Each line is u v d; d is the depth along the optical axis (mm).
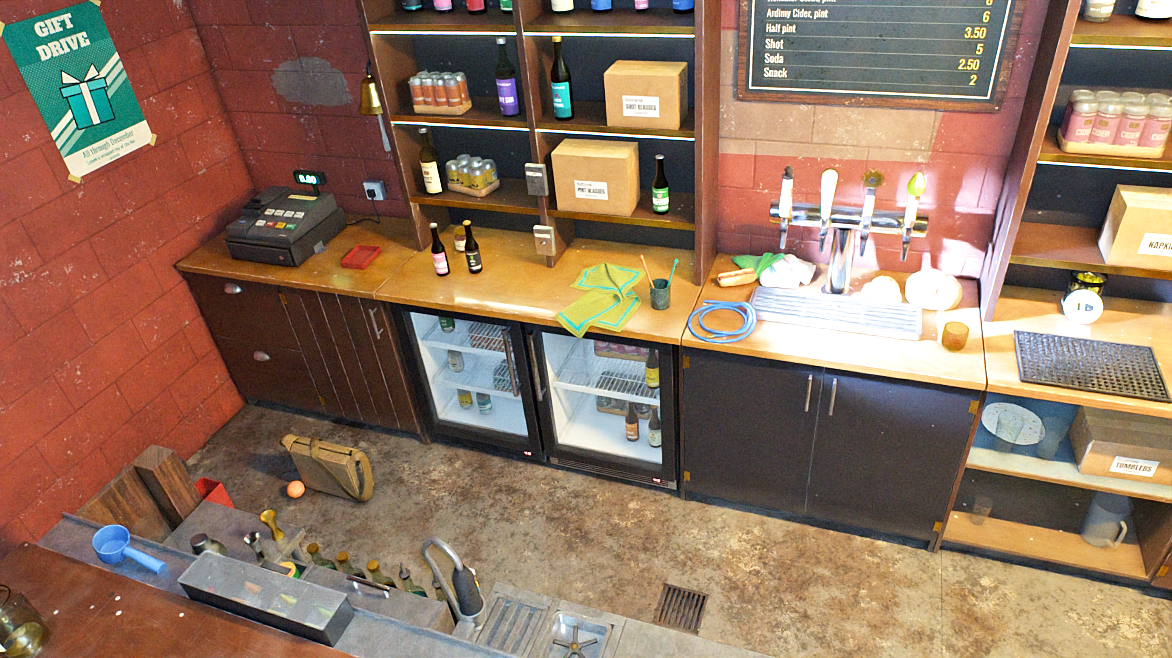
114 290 3186
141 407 3394
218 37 3369
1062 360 2388
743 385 2729
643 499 3264
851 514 2923
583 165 2807
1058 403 2840
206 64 3466
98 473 3230
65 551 1921
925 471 2673
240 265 3367
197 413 3706
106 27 2982
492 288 3037
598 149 2820
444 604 1972
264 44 3305
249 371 3776
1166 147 2207
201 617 1701
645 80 2533
